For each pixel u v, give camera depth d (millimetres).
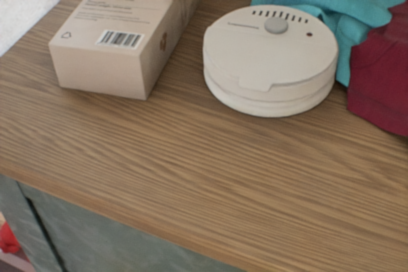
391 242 376
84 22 450
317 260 367
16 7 1813
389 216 389
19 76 483
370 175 412
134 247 499
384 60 457
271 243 375
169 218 387
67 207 481
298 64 432
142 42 430
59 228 543
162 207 393
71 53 435
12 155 423
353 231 382
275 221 386
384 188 405
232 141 432
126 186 404
